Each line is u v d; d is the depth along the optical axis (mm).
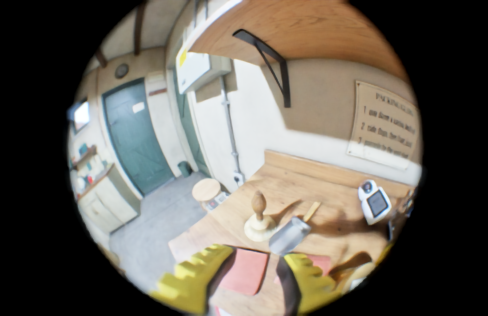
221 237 184
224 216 244
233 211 259
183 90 504
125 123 815
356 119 164
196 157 1595
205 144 881
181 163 1754
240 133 519
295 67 226
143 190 1173
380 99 75
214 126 655
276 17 53
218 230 203
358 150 183
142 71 734
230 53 175
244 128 486
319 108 241
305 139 315
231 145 572
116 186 516
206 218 237
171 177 1685
